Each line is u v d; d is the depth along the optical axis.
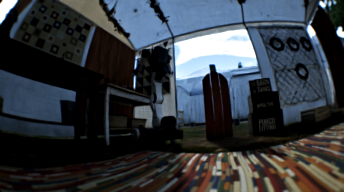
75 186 0.276
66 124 0.851
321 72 1.134
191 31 2.508
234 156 0.707
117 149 1.061
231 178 0.413
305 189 0.134
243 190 0.298
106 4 1.820
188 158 0.809
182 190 0.374
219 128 1.683
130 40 2.839
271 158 0.496
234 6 1.834
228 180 0.402
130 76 2.725
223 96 1.774
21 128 0.566
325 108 0.810
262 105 1.451
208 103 1.764
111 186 0.360
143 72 2.745
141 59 1.842
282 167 0.347
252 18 1.931
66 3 1.112
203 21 2.256
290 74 1.578
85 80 1.082
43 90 0.973
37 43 0.767
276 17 1.684
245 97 7.381
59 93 1.235
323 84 1.114
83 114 1.562
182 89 6.132
